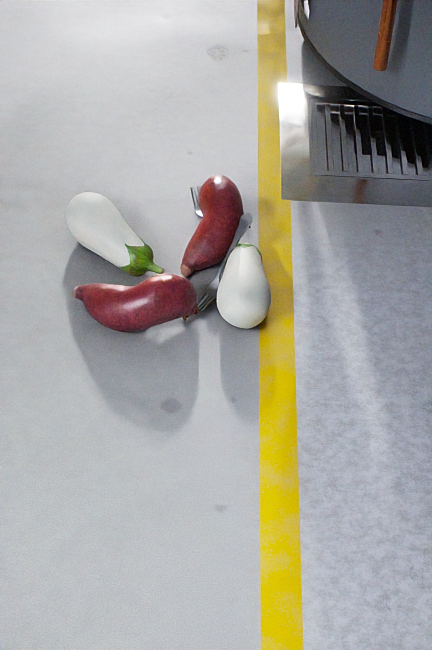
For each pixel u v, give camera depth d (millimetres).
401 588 1798
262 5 2657
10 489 1873
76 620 1743
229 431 1958
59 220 2230
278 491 1892
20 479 1885
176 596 1774
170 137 2382
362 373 2043
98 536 1829
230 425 1965
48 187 2282
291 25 2619
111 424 1956
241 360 2048
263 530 1848
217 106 2445
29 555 1804
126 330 2049
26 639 1722
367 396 2014
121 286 2050
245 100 2461
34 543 1817
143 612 1756
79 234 2148
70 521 1843
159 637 1733
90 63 2510
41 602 1758
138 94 2457
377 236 2242
